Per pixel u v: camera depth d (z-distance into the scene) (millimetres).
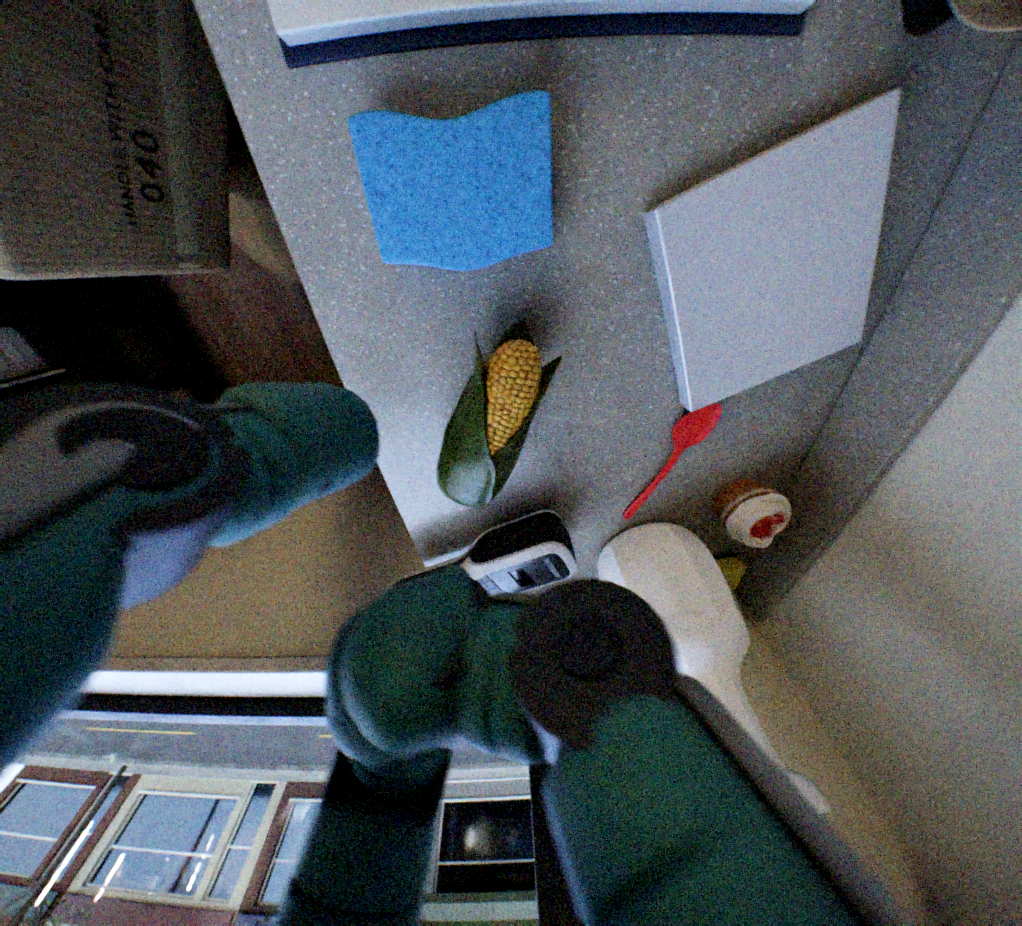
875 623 233
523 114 123
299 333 1014
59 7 182
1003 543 157
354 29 115
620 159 152
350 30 115
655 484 279
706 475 288
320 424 54
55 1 179
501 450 191
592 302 195
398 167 132
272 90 130
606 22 120
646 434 257
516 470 275
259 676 381
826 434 255
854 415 229
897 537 214
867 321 205
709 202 149
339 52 122
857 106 128
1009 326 147
